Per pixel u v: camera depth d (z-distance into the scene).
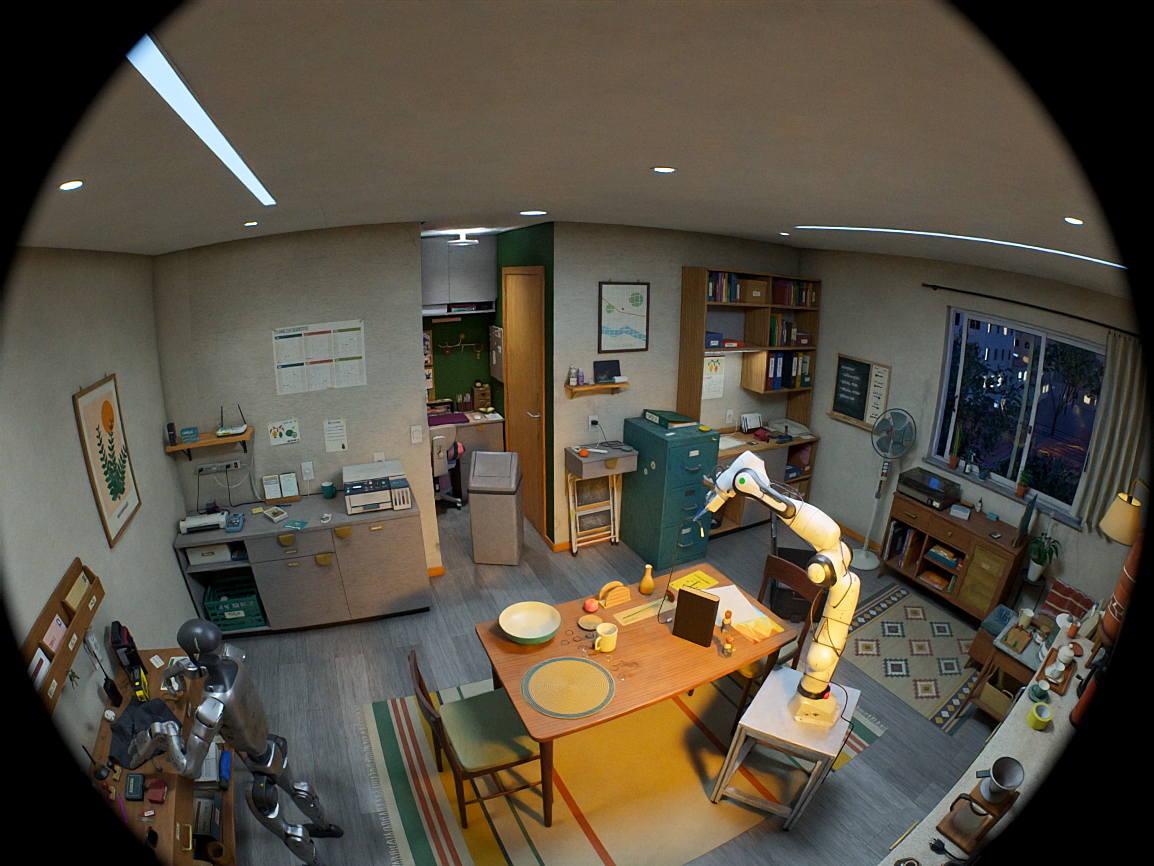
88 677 1.121
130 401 2.037
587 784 2.035
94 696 1.115
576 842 1.714
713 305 4.072
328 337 2.982
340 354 3.046
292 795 1.456
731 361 4.324
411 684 2.650
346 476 3.029
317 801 1.549
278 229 2.427
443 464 4.592
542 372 3.843
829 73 0.553
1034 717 1.011
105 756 0.954
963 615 2.897
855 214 1.849
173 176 0.892
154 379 2.423
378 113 0.829
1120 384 1.712
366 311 3.037
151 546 2.107
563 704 1.654
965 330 2.970
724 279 3.735
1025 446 2.594
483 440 4.869
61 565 1.150
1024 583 2.538
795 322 4.498
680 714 2.456
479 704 1.988
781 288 4.053
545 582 3.720
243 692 1.173
